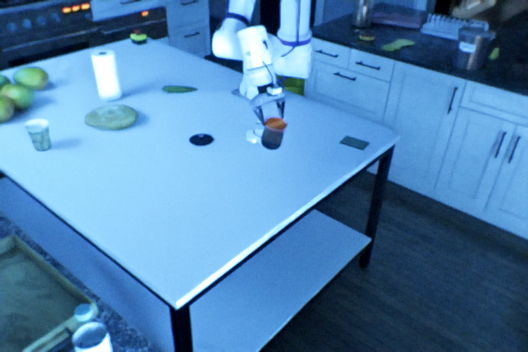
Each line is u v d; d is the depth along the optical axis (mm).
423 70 2705
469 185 2835
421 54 2766
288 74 2257
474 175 2787
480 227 2902
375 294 2421
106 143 1955
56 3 3432
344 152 1965
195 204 1635
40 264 1247
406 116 2907
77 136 1993
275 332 1929
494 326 2288
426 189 3131
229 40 1768
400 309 2348
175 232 1511
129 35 4115
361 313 2317
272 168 1843
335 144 2018
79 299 1162
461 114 2671
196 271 1373
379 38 2992
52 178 1736
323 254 2314
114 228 1518
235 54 1784
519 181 2631
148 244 1461
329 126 2154
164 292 1305
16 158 1837
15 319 1117
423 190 3149
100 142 1960
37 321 1114
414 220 2932
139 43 2941
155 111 2214
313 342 2169
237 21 1783
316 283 2155
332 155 1942
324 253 2320
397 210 3010
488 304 2399
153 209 1605
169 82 2499
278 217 1591
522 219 2706
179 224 1544
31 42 3391
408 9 3587
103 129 2028
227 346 1867
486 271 2592
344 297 2395
